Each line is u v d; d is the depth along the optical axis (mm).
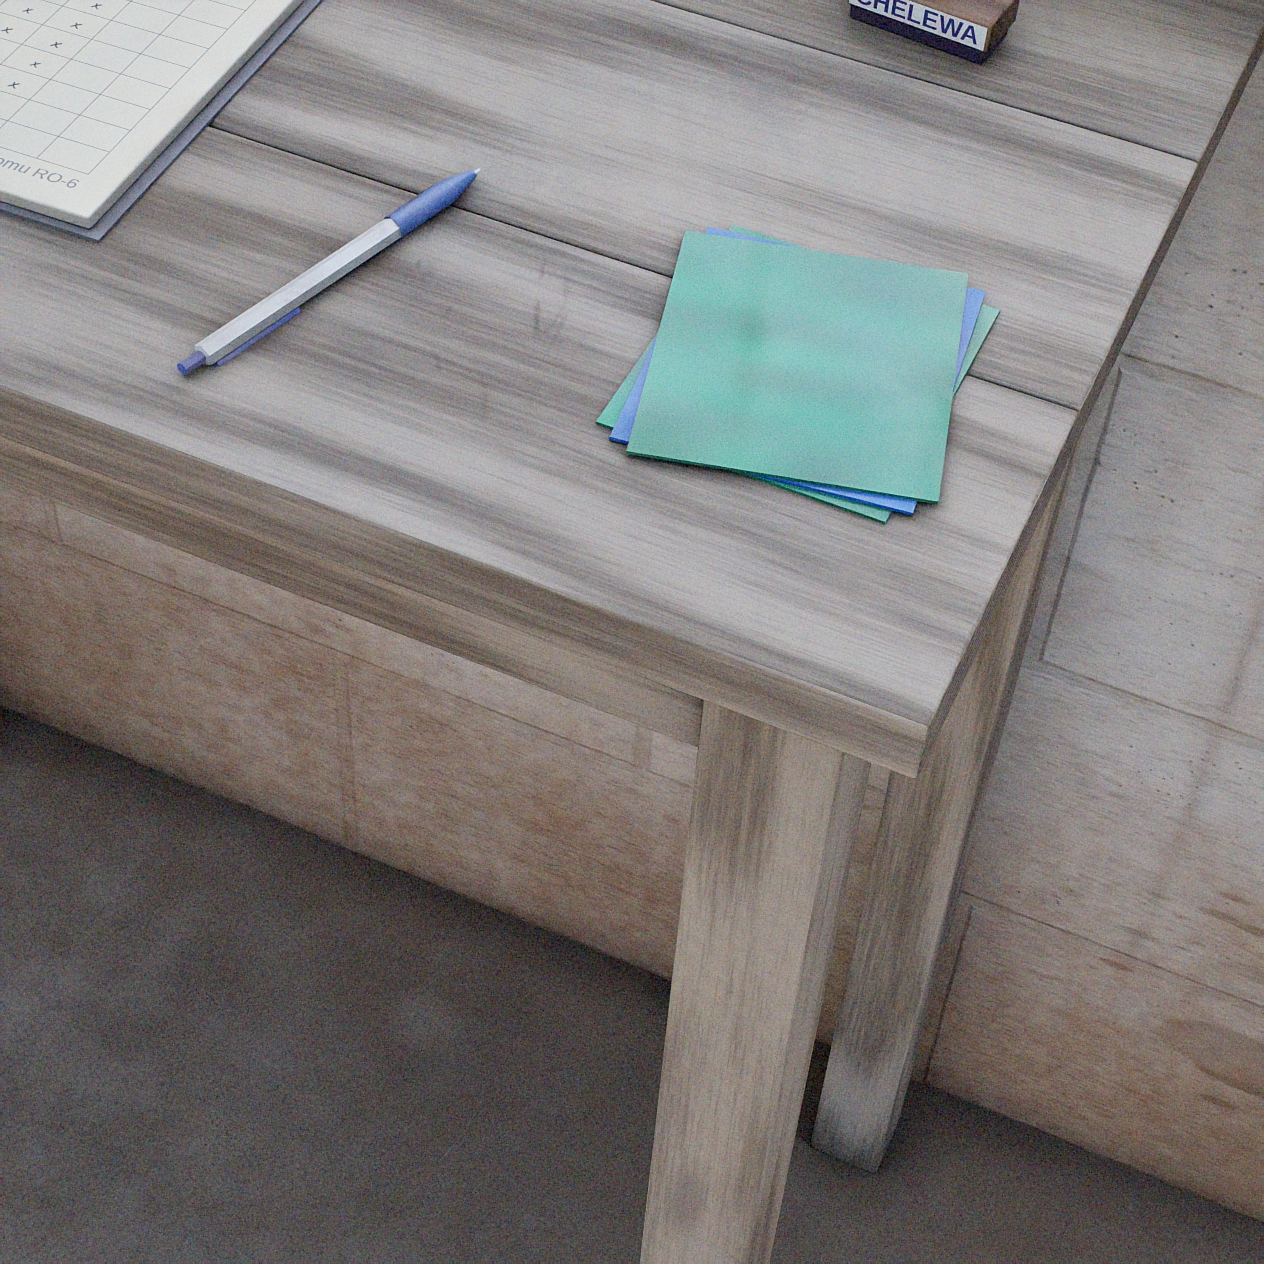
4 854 1736
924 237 813
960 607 694
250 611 1593
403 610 797
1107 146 855
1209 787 1309
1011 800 1390
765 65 879
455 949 1698
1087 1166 1604
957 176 838
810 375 756
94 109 827
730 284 785
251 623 1603
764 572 700
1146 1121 1557
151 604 1640
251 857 1745
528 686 1517
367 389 746
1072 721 1320
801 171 836
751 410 743
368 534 711
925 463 731
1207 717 1272
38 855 1737
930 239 813
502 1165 1582
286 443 728
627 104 858
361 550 718
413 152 832
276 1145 1584
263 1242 1535
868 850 1483
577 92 862
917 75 881
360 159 828
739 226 813
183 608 1626
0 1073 1611
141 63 848
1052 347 777
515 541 704
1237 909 1370
